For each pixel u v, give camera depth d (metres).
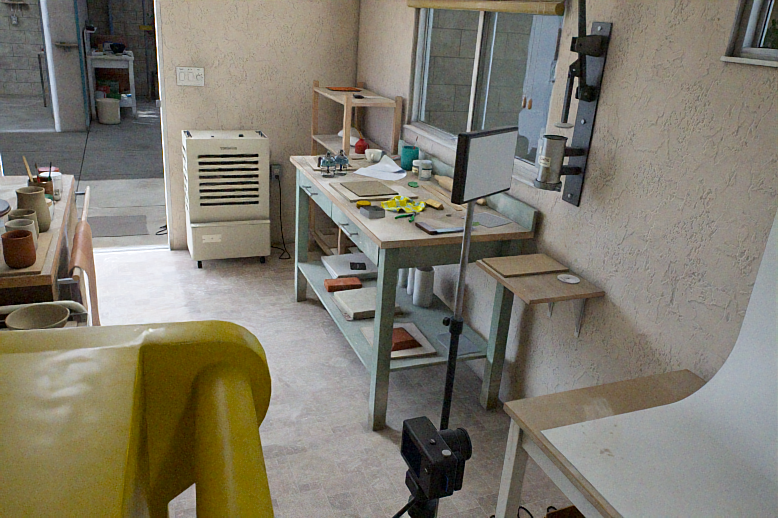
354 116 4.648
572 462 1.465
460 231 2.554
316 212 4.814
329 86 4.504
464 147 1.475
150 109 9.963
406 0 3.668
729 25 1.743
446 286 3.463
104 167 6.490
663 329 2.044
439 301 3.398
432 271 3.258
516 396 2.889
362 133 4.517
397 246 2.406
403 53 3.762
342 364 3.223
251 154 4.412
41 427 0.582
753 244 1.724
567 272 2.436
